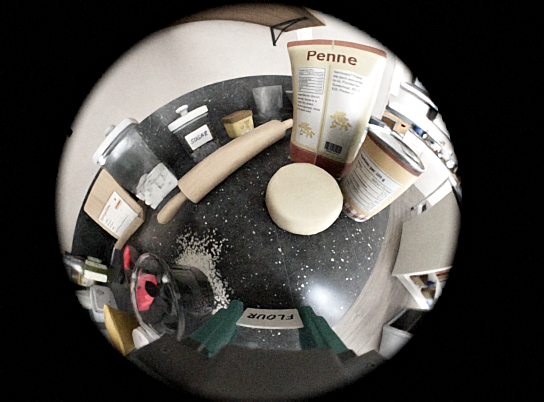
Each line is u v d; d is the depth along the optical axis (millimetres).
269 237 134
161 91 142
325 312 72
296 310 79
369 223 111
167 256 138
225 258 128
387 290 412
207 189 168
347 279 86
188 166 267
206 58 134
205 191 167
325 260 106
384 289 437
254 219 150
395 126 489
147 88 101
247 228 145
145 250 150
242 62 206
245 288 105
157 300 57
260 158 218
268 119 357
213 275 117
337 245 111
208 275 118
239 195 176
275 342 62
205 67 163
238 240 138
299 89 87
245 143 177
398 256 517
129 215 178
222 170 169
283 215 101
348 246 106
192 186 148
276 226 140
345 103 64
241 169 209
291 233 131
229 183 195
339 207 92
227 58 168
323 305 78
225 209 167
